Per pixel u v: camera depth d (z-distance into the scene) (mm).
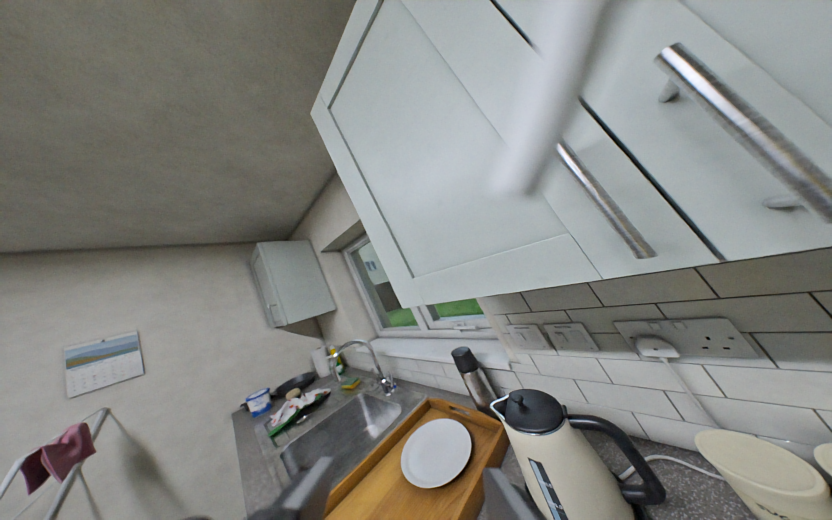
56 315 991
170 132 653
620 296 416
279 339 1495
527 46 206
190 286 1334
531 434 337
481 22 230
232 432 1156
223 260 1511
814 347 289
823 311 281
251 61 535
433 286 348
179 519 940
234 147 772
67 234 980
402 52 317
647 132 164
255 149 808
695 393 371
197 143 715
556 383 527
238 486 1083
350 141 448
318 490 74
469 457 495
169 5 411
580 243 205
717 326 337
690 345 360
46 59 435
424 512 407
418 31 293
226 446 1120
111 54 454
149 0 399
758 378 324
